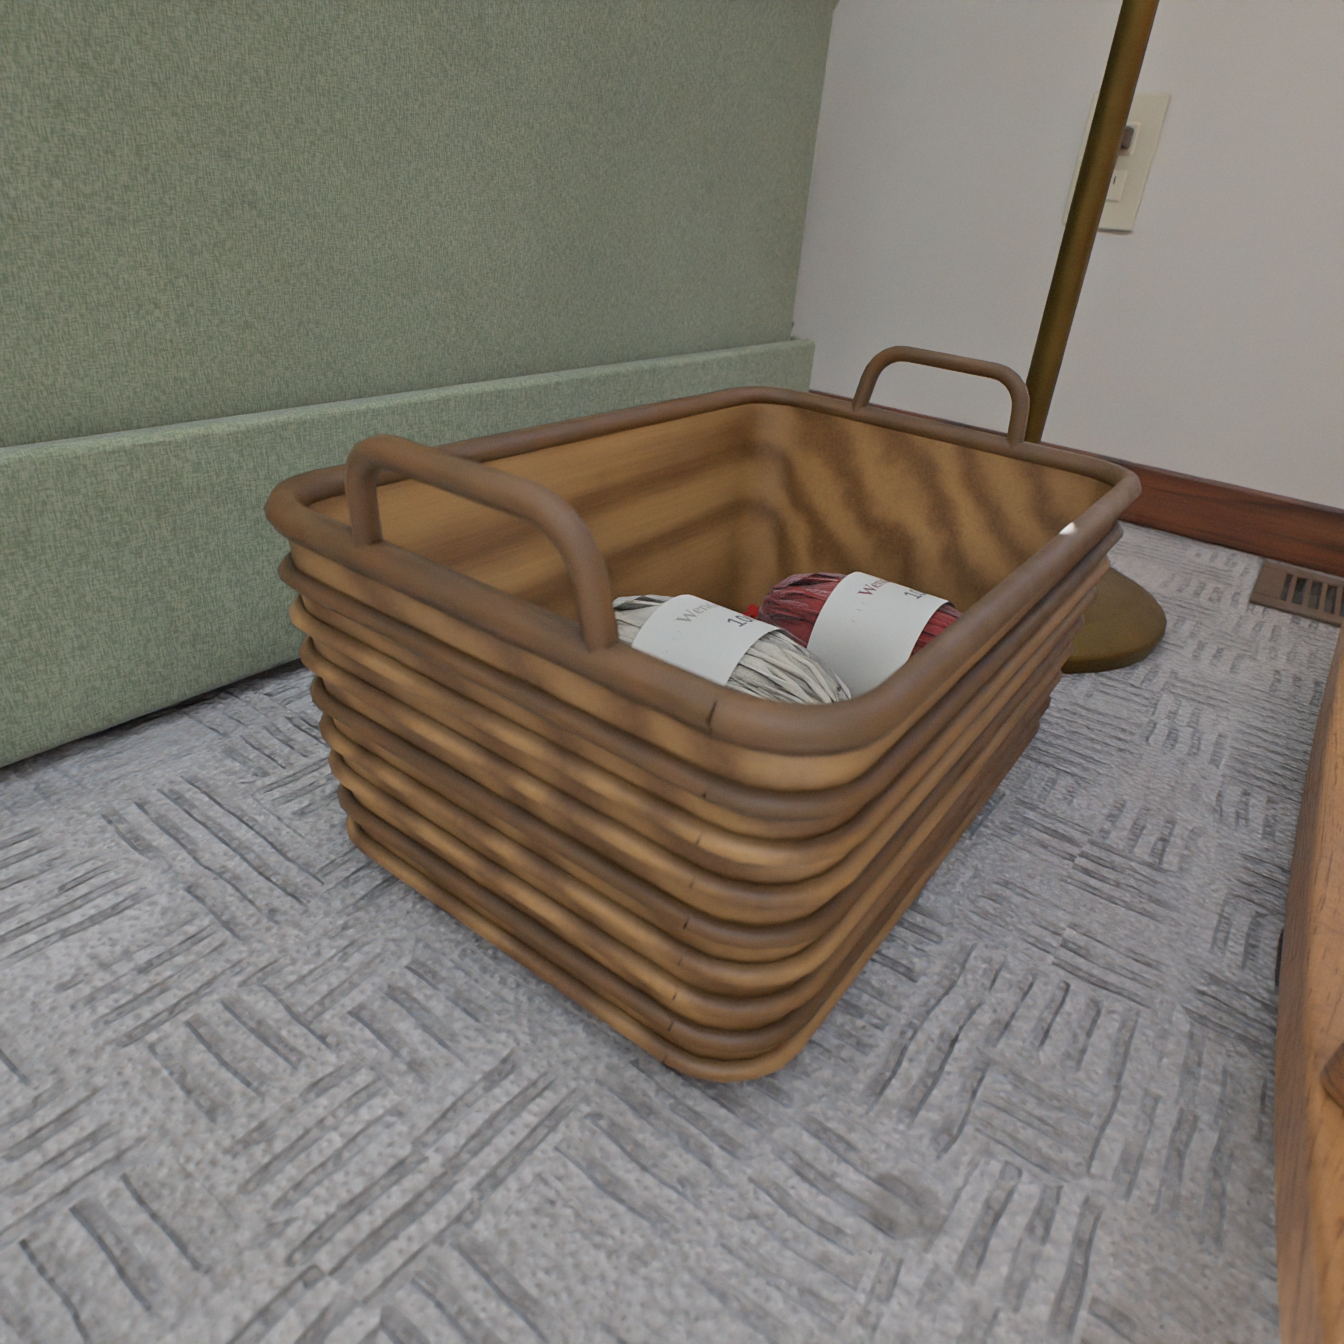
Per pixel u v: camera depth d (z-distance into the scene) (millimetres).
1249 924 402
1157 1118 308
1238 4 762
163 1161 264
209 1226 249
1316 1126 243
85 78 349
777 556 605
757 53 675
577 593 225
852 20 946
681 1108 296
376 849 369
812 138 773
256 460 447
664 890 263
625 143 597
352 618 296
